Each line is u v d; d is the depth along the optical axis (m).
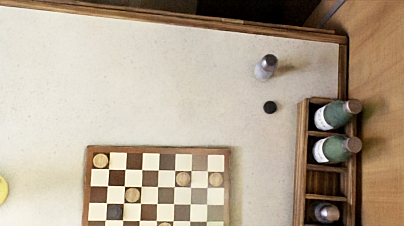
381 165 0.705
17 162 0.796
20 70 0.831
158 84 0.848
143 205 0.786
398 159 0.652
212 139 0.835
